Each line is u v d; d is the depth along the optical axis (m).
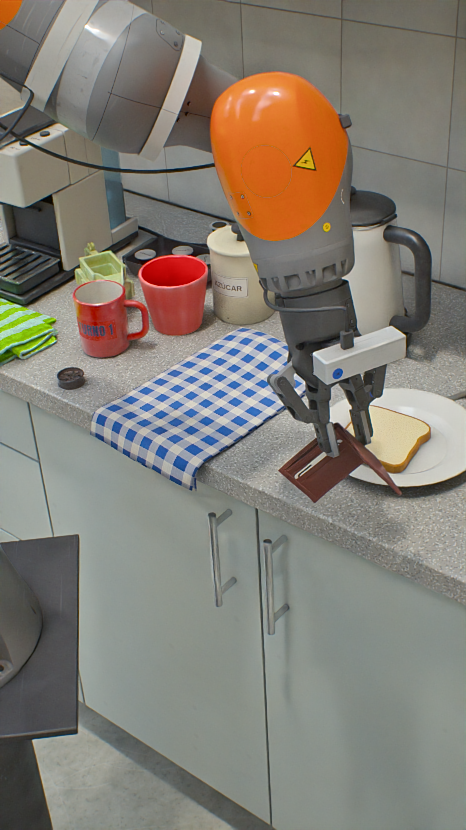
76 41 1.019
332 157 1.017
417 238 1.508
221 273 1.696
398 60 1.670
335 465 1.160
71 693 1.245
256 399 1.552
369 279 1.560
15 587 1.290
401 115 1.714
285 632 1.567
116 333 1.654
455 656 1.359
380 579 1.378
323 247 1.036
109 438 1.520
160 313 1.691
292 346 1.091
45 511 1.841
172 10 1.903
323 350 1.034
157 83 1.036
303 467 1.155
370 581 1.392
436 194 1.743
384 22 1.654
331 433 1.115
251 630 1.620
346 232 1.052
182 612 1.719
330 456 1.131
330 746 1.636
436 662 1.387
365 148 1.787
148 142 1.076
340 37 1.715
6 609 1.261
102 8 1.030
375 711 1.521
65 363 1.668
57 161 1.771
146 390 1.582
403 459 1.401
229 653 1.690
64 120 1.070
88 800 2.080
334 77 1.758
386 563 1.310
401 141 1.737
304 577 1.476
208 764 1.910
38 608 1.344
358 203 1.559
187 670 1.797
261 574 1.535
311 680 1.584
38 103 1.061
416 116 1.698
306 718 1.641
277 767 1.765
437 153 1.706
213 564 1.520
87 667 2.027
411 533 1.311
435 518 1.331
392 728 1.515
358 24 1.684
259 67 1.843
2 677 1.256
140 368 1.646
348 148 1.043
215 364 1.625
